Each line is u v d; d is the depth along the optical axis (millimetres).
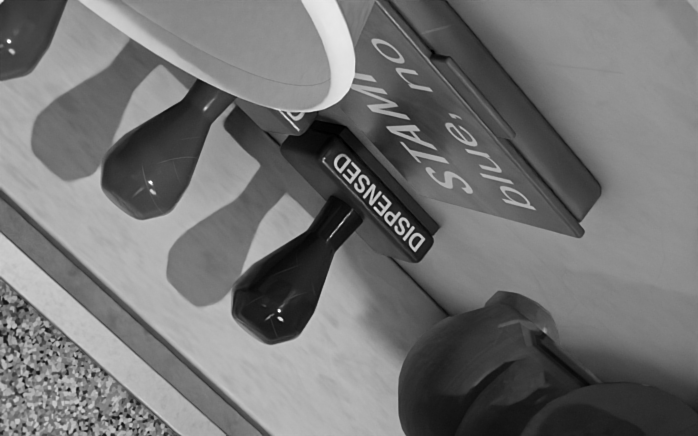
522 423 119
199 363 691
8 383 663
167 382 688
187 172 597
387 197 636
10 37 555
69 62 654
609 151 494
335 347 717
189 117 599
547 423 118
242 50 242
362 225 648
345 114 616
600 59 450
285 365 708
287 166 699
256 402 704
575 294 613
